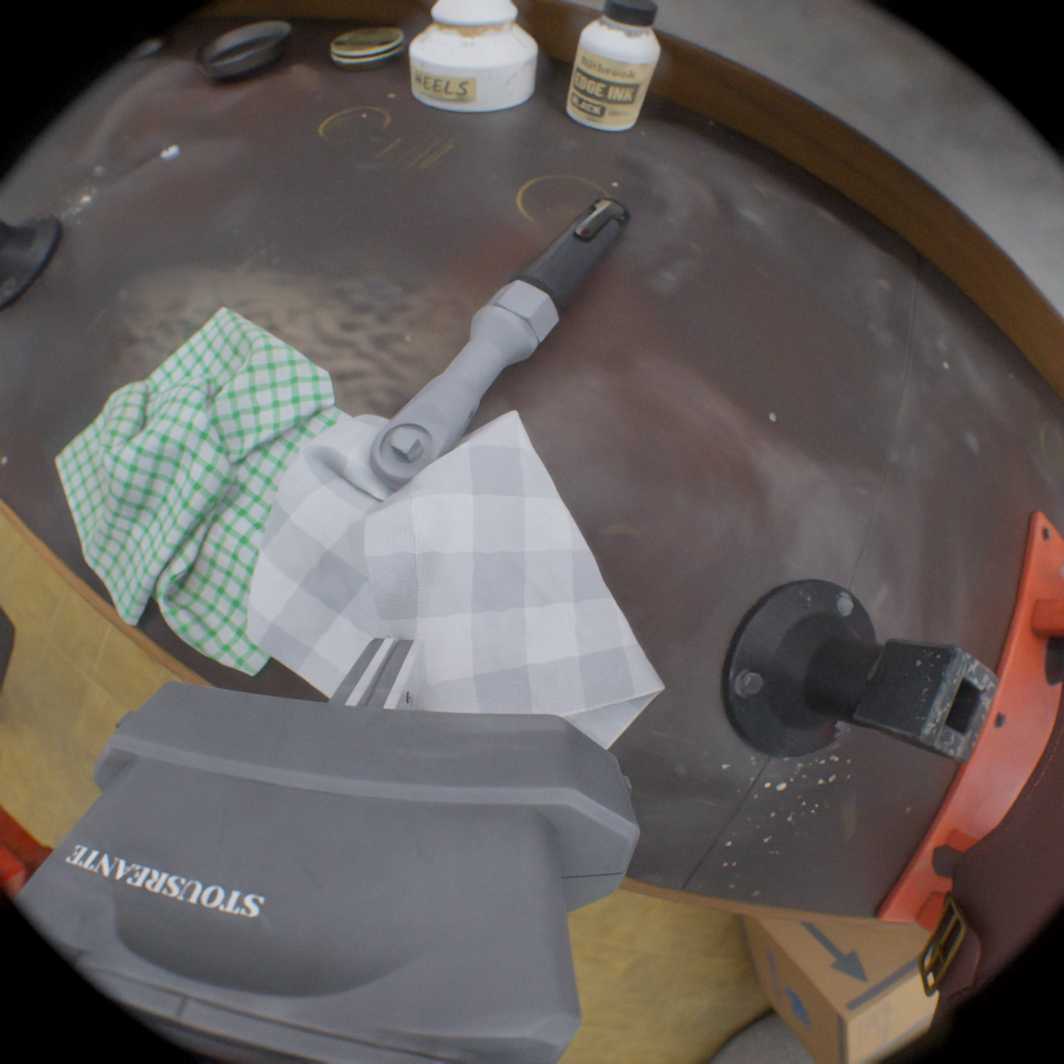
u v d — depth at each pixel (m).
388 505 0.187
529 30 0.279
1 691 0.876
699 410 0.271
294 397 0.231
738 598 0.260
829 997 0.563
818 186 0.322
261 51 0.242
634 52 0.213
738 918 1.070
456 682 0.174
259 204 0.257
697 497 0.264
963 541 0.290
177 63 0.270
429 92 0.266
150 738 0.063
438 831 0.060
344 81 0.282
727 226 0.296
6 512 0.210
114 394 0.220
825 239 0.310
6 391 0.217
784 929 0.832
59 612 0.952
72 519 0.218
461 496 0.196
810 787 0.252
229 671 0.224
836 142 0.273
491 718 0.087
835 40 0.190
